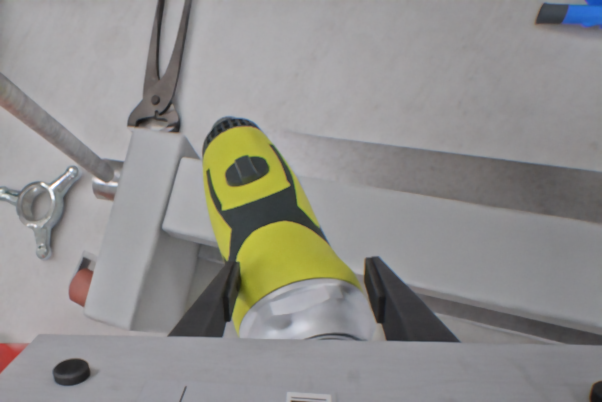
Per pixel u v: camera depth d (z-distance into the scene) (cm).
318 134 40.7
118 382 7.6
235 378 7.3
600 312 23.8
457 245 26.2
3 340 50.8
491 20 36.8
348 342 7.7
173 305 39.9
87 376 7.8
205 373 7.5
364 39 40.0
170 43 46.4
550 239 24.7
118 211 33.8
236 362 7.6
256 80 43.0
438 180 36.8
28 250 50.5
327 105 40.7
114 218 33.9
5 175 52.3
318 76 41.1
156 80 45.8
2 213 52.1
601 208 33.0
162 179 32.8
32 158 51.2
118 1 48.9
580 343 32.4
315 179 29.2
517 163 35.3
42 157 50.7
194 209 31.8
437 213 26.7
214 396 6.9
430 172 37.1
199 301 14.2
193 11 45.8
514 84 35.9
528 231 25.1
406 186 37.4
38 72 51.8
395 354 7.2
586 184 33.7
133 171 33.6
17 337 50.1
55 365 8.4
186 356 8.0
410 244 27.0
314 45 41.4
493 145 36.1
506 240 25.4
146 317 34.7
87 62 49.6
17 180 51.7
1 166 52.6
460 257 26.1
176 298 40.1
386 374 6.8
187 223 31.9
